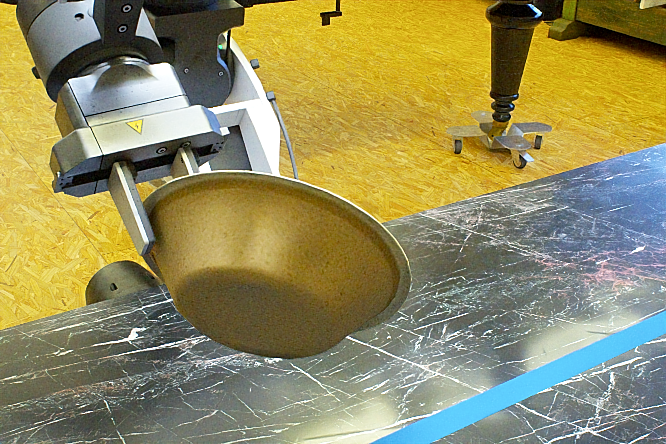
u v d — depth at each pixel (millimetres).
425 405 718
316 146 3129
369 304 591
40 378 735
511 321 836
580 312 854
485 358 780
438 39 4528
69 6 595
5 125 3227
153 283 1563
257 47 4289
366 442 675
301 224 542
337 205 546
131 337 793
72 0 532
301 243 543
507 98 3020
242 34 4504
